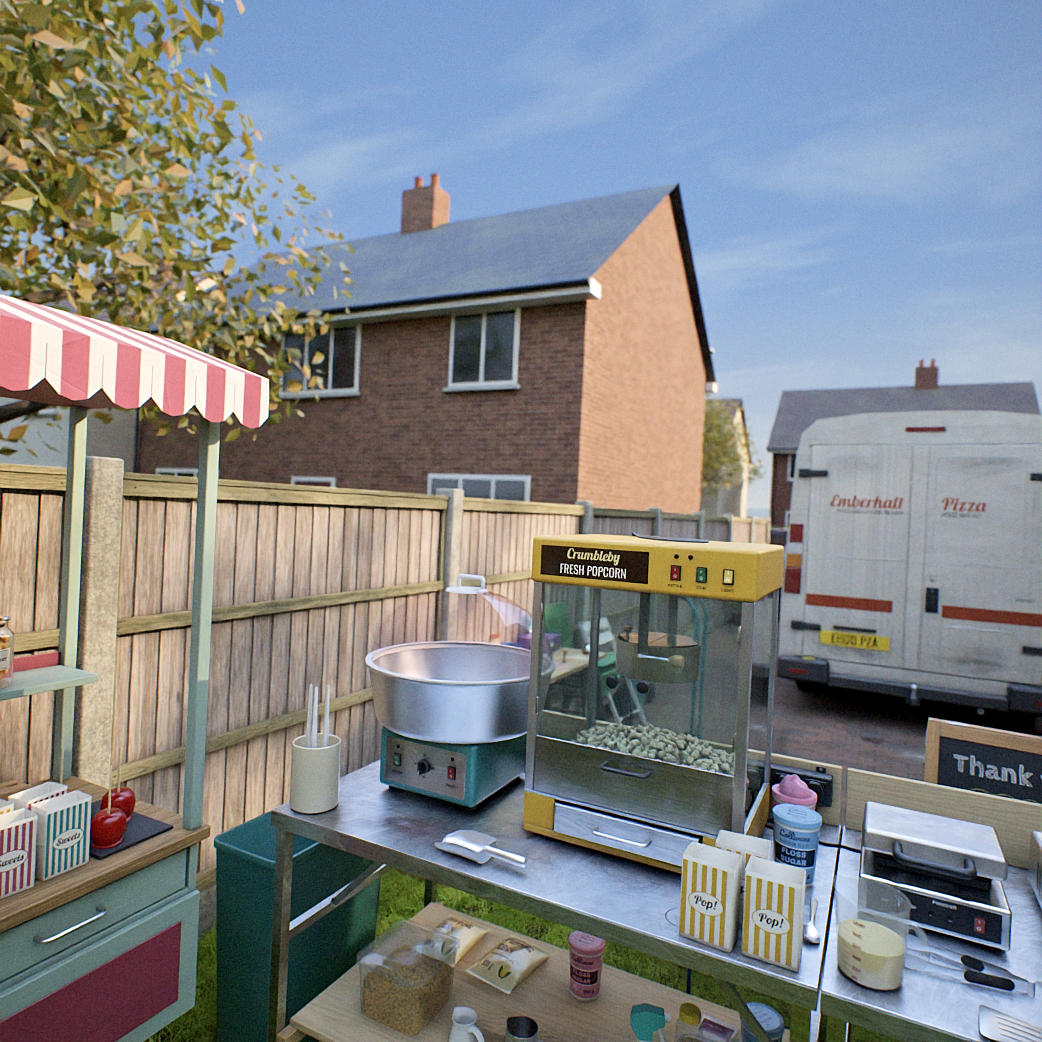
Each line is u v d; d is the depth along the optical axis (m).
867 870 1.395
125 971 1.479
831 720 5.831
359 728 3.329
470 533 4.146
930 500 5.586
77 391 1.276
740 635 1.441
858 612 5.806
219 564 2.583
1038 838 1.489
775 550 1.644
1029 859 1.521
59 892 1.356
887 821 1.448
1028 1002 1.152
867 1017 1.128
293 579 2.911
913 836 1.383
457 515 3.893
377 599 3.406
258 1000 1.948
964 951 1.283
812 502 5.985
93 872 1.431
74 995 1.385
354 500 3.182
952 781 2.450
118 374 1.342
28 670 1.797
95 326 1.500
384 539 3.439
